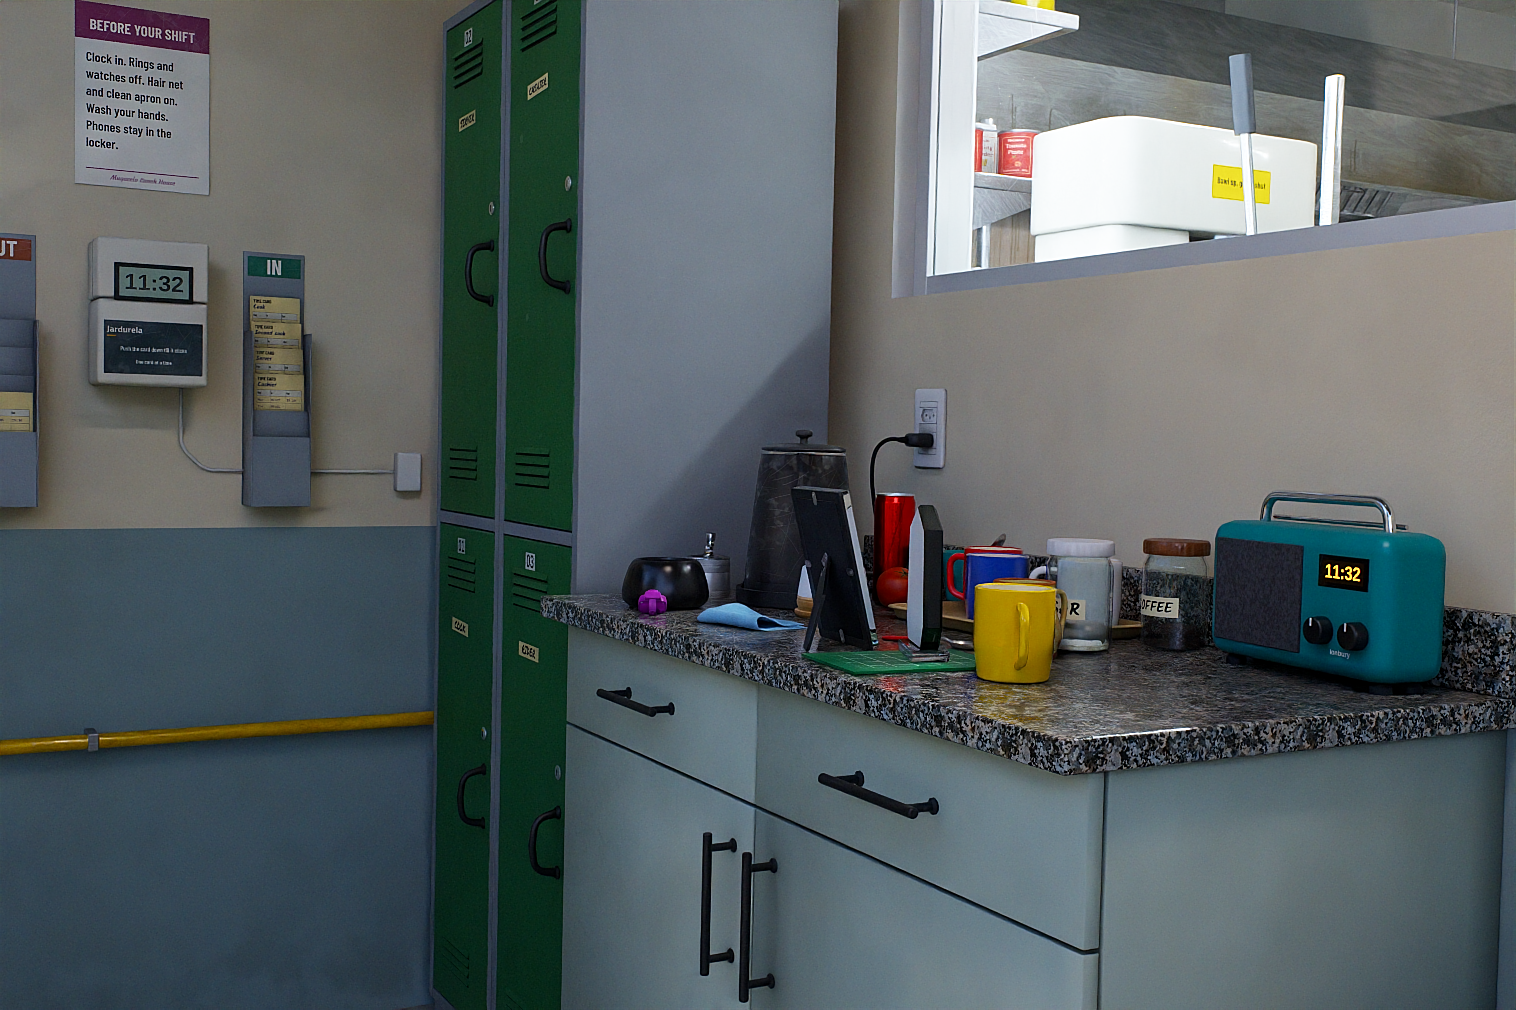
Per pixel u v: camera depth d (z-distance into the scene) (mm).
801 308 2480
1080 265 2166
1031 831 1369
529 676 2485
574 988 2258
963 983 1455
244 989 2854
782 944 1743
